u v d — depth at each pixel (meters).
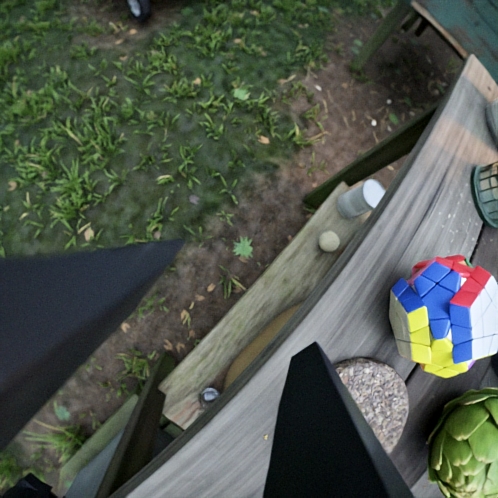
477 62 0.261
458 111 0.224
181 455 0.141
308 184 0.987
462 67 0.259
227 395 0.161
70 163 0.842
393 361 0.173
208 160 0.931
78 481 0.523
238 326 0.609
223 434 0.147
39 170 0.813
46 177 0.821
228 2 1.050
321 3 1.155
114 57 0.914
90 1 0.928
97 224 0.841
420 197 0.193
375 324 0.173
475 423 0.120
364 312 0.172
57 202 0.821
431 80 1.247
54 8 0.890
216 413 0.151
